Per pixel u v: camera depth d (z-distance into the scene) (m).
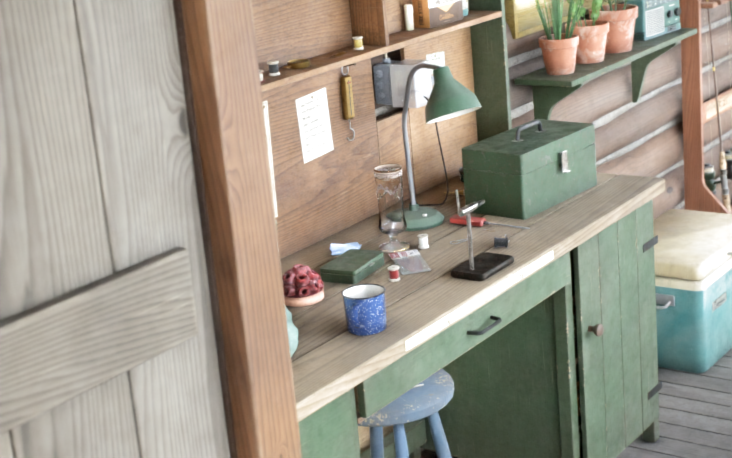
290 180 3.237
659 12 4.605
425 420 3.708
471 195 3.465
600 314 3.436
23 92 1.516
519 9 4.457
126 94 1.645
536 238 3.223
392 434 3.614
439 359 2.825
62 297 1.578
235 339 1.814
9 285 1.525
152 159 1.691
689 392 4.158
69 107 1.573
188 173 1.746
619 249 3.493
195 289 1.777
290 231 3.255
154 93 1.683
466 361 3.566
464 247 3.204
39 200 1.549
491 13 3.722
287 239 3.248
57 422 1.602
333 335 2.720
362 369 2.565
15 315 1.531
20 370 1.521
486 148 3.428
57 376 1.567
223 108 1.725
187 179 1.746
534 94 4.217
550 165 3.440
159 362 1.734
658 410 3.798
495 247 3.171
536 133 3.540
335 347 2.655
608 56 4.343
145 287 1.671
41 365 1.546
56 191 1.569
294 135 3.234
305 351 2.649
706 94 5.385
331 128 3.350
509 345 3.469
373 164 3.510
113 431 1.679
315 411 2.489
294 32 3.199
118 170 1.645
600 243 3.399
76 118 1.583
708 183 5.281
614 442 3.576
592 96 4.593
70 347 1.579
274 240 1.832
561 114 4.419
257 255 1.806
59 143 1.566
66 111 1.570
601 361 3.466
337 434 2.552
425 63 3.245
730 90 5.519
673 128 5.228
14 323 1.510
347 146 3.411
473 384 3.574
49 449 1.596
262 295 1.822
